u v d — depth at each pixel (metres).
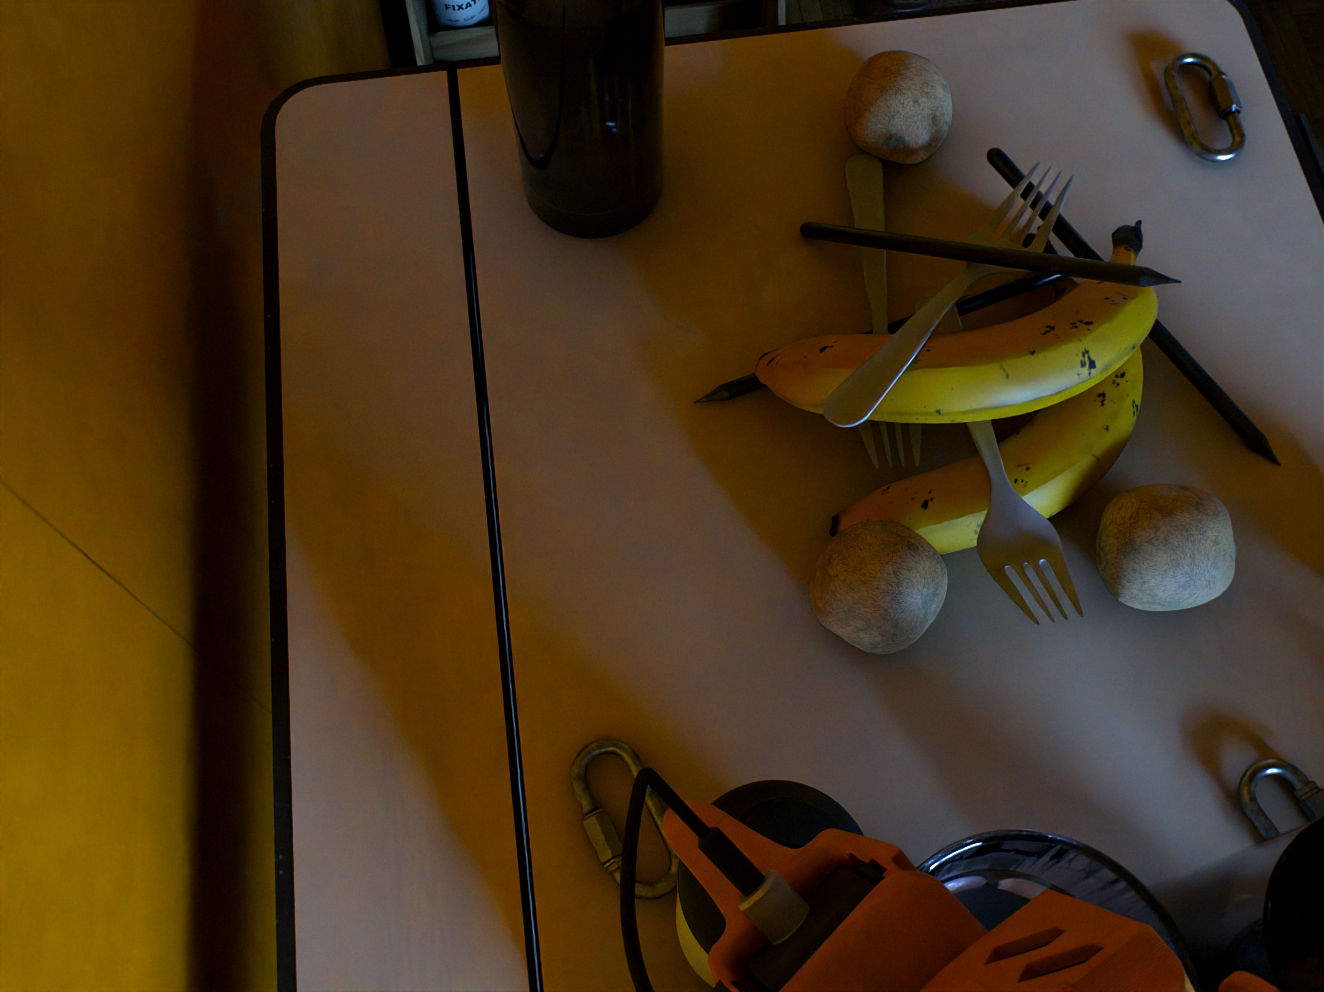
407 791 0.484
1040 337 0.482
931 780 0.484
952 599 0.512
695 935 0.357
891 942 0.254
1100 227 0.579
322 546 0.522
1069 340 0.481
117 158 0.511
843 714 0.494
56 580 0.405
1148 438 0.538
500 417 0.544
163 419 0.526
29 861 0.364
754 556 0.519
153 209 0.548
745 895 0.274
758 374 0.531
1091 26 0.623
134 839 0.441
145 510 0.492
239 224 0.689
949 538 0.496
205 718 0.531
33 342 0.410
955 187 0.587
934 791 0.483
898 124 0.560
